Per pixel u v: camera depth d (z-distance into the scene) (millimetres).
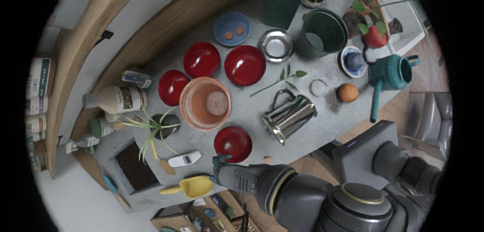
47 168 218
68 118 336
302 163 1309
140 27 290
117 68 344
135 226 604
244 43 386
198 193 442
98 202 478
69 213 260
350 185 86
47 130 148
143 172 572
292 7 250
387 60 250
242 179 161
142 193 535
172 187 453
